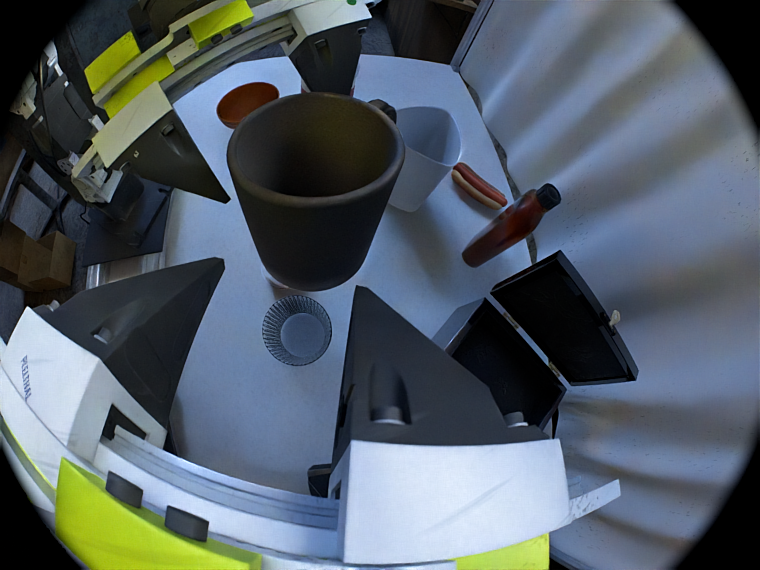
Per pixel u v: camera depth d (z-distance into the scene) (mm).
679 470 142
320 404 402
